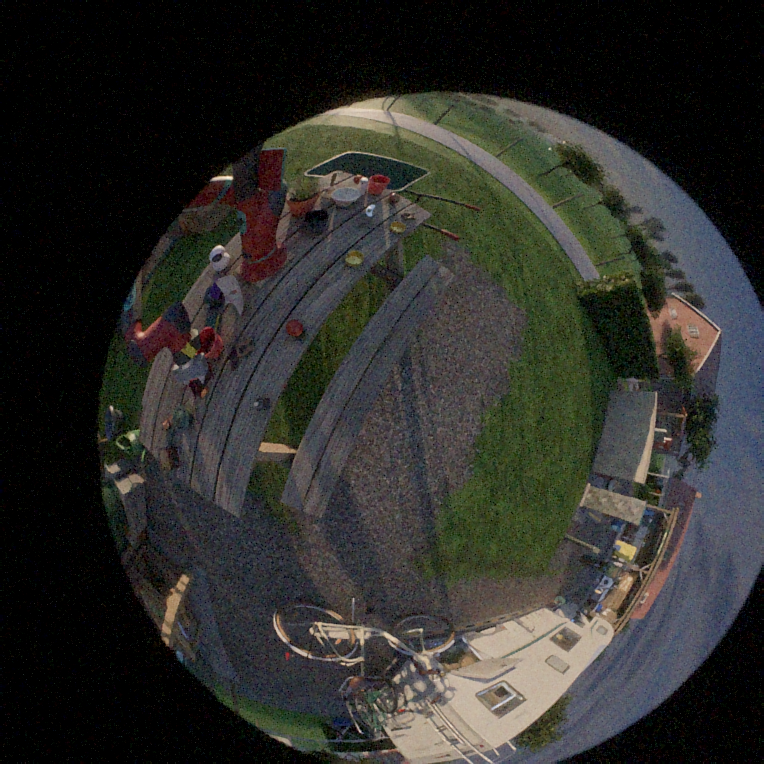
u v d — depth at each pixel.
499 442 2.125
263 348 0.525
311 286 0.571
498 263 1.867
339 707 1.367
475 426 1.947
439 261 1.540
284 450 0.857
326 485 0.971
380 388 1.053
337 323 1.254
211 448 0.455
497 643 2.338
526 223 2.063
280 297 0.513
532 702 0.937
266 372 0.547
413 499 1.729
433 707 1.004
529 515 2.605
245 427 0.530
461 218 1.552
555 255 2.455
